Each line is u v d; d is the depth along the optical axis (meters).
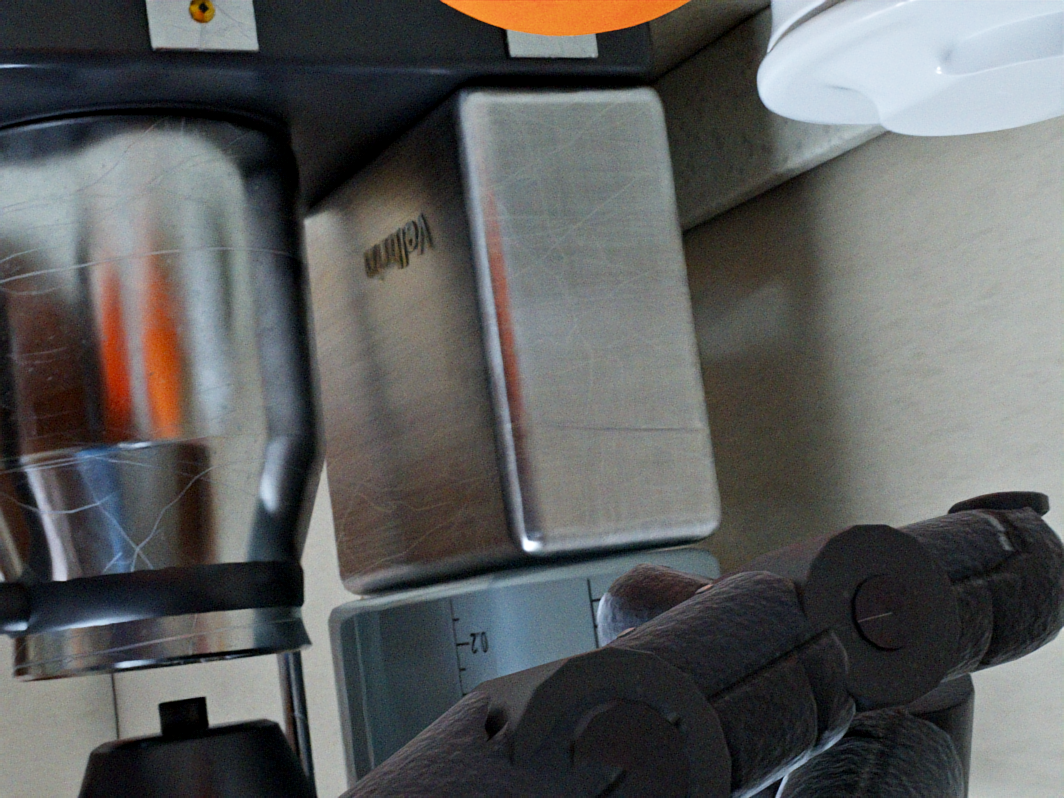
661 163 0.611
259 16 0.556
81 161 0.563
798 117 0.471
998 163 0.589
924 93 0.424
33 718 1.692
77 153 0.564
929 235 0.621
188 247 0.567
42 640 0.567
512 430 0.575
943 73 0.414
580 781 0.165
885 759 0.194
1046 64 0.413
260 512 0.575
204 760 0.572
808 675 0.181
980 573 0.193
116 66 0.538
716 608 0.183
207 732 0.578
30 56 0.526
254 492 0.572
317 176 0.687
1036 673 0.591
